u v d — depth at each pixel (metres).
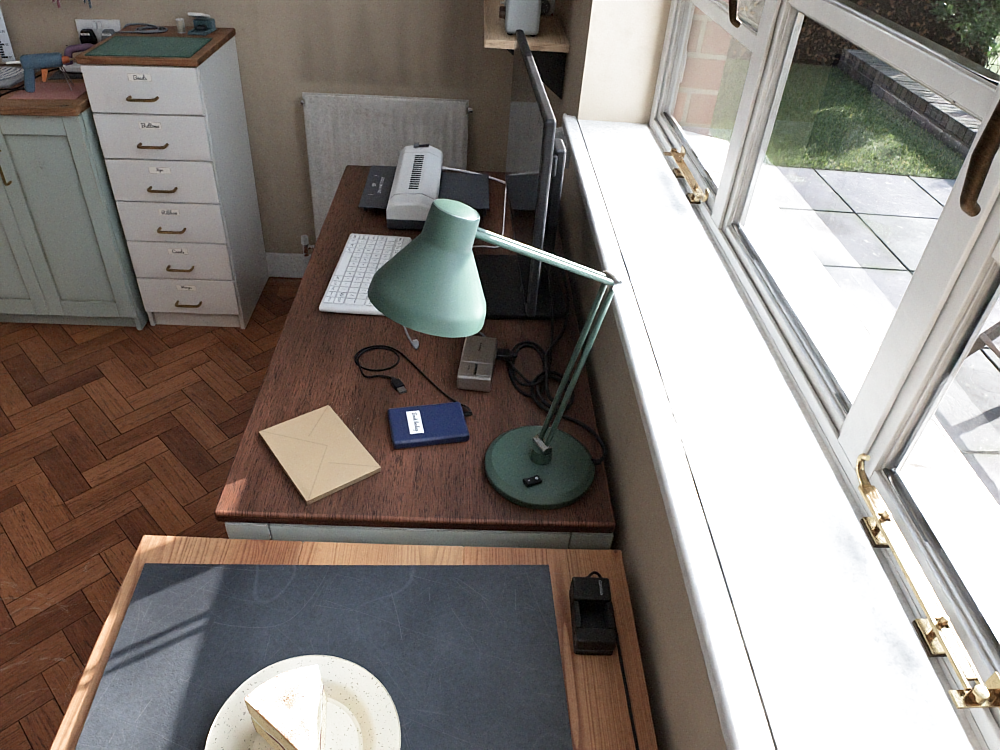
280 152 2.516
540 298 1.375
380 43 2.295
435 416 1.088
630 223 1.165
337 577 0.862
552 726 0.732
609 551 0.925
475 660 0.787
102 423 2.105
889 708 0.529
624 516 1.004
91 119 2.067
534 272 1.095
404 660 0.781
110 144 2.082
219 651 0.775
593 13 1.431
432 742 0.712
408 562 0.893
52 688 1.461
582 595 0.829
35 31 2.238
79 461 1.978
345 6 2.223
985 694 0.496
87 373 2.283
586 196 1.243
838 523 0.676
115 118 2.035
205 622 0.801
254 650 0.779
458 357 1.236
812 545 0.653
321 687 0.699
